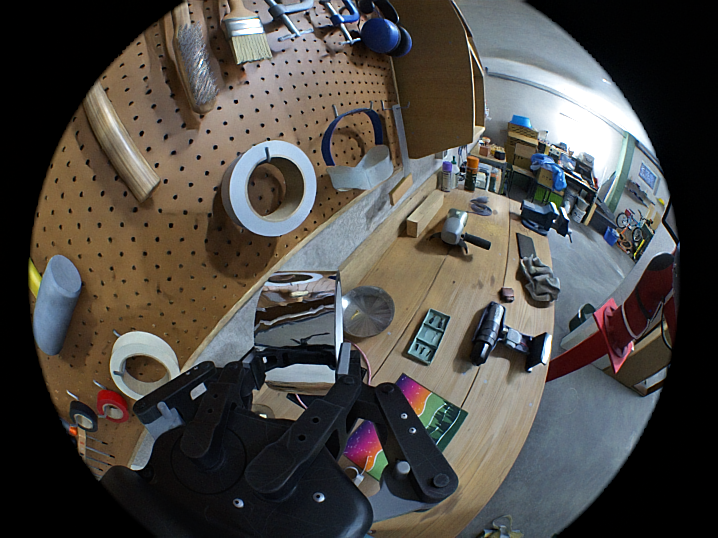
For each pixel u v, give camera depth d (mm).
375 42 151
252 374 90
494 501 329
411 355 394
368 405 72
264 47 79
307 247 383
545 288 345
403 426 52
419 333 429
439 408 308
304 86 180
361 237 530
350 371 95
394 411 60
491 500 347
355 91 250
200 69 51
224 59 72
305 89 185
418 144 450
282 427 51
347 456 275
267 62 115
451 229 507
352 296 515
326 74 188
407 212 663
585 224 1493
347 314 494
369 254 556
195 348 218
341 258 494
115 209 72
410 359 396
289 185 228
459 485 176
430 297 488
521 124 1555
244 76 111
